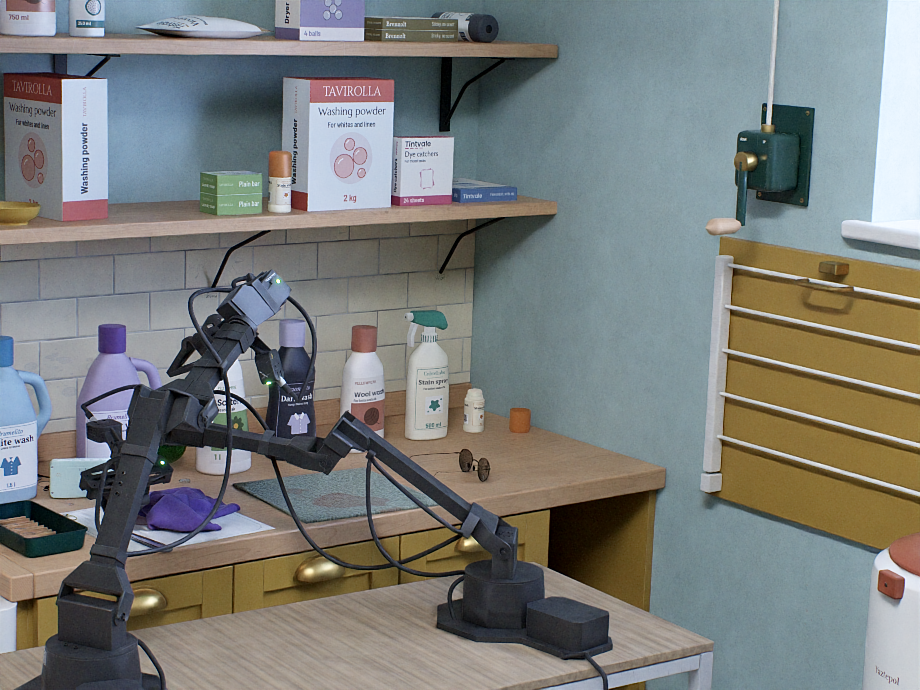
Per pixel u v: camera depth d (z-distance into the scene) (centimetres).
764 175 328.3
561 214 385.1
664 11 356.8
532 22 387.2
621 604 310.7
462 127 401.7
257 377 380.3
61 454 355.9
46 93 326.0
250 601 313.6
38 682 264.9
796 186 332.0
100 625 257.1
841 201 326.5
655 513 370.3
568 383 387.7
